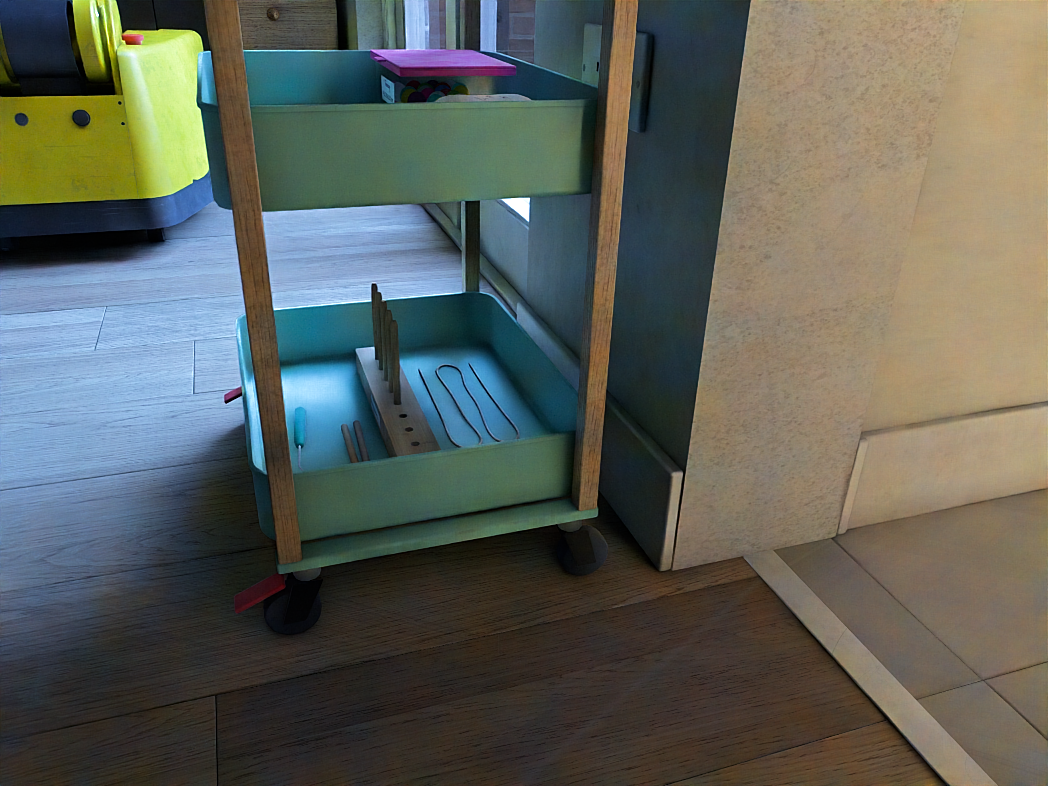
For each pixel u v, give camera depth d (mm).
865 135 698
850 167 707
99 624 764
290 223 1921
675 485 804
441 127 619
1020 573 869
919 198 771
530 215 1131
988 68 732
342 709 686
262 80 912
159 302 1466
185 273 1602
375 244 1800
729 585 838
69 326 1361
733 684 722
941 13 670
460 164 636
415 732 668
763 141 669
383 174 621
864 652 757
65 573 825
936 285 826
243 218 581
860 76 672
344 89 944
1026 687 730
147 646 741
